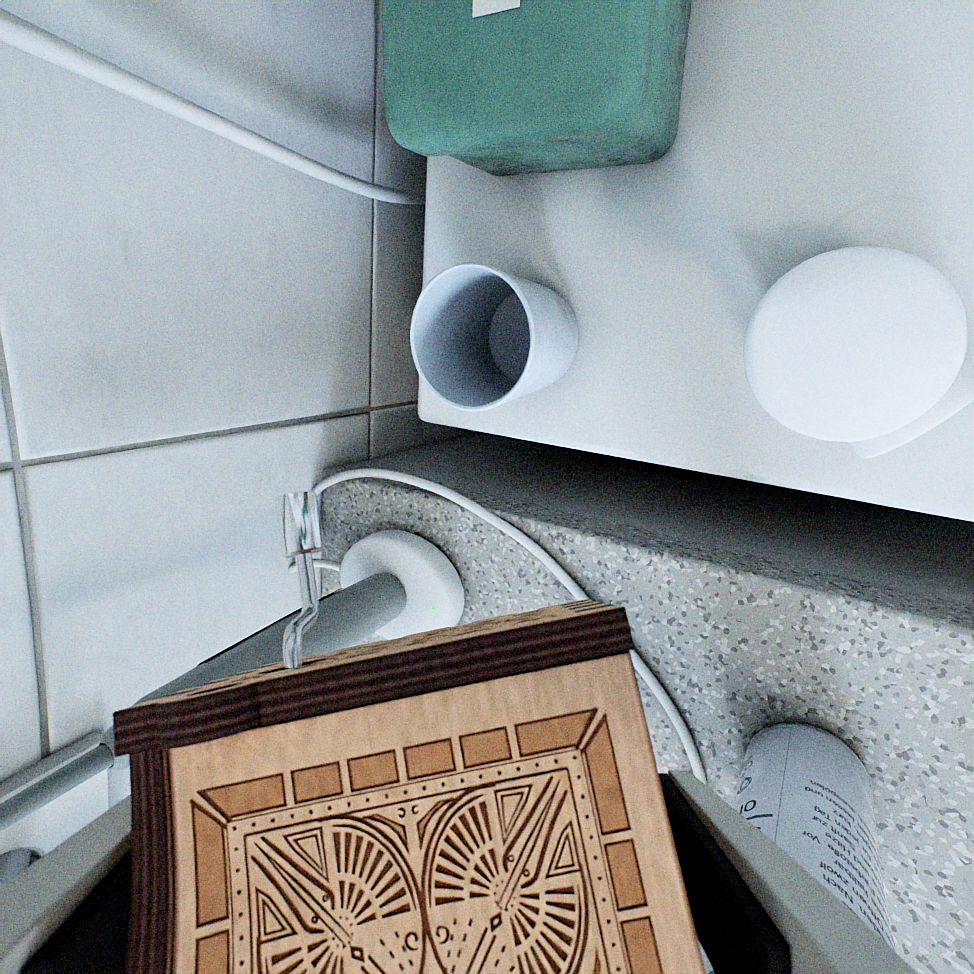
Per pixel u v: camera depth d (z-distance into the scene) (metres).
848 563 0.302
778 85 0.243
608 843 0.062
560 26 0.205
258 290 0.323
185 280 0.287
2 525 0.243
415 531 0.358
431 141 0.235
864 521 0.371
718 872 0.069
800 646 0.270
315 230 0.348
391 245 0.405
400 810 0.063
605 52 0.200
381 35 0.365
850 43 0.232
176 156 0.273
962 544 0.344
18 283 0.233
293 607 0.389
